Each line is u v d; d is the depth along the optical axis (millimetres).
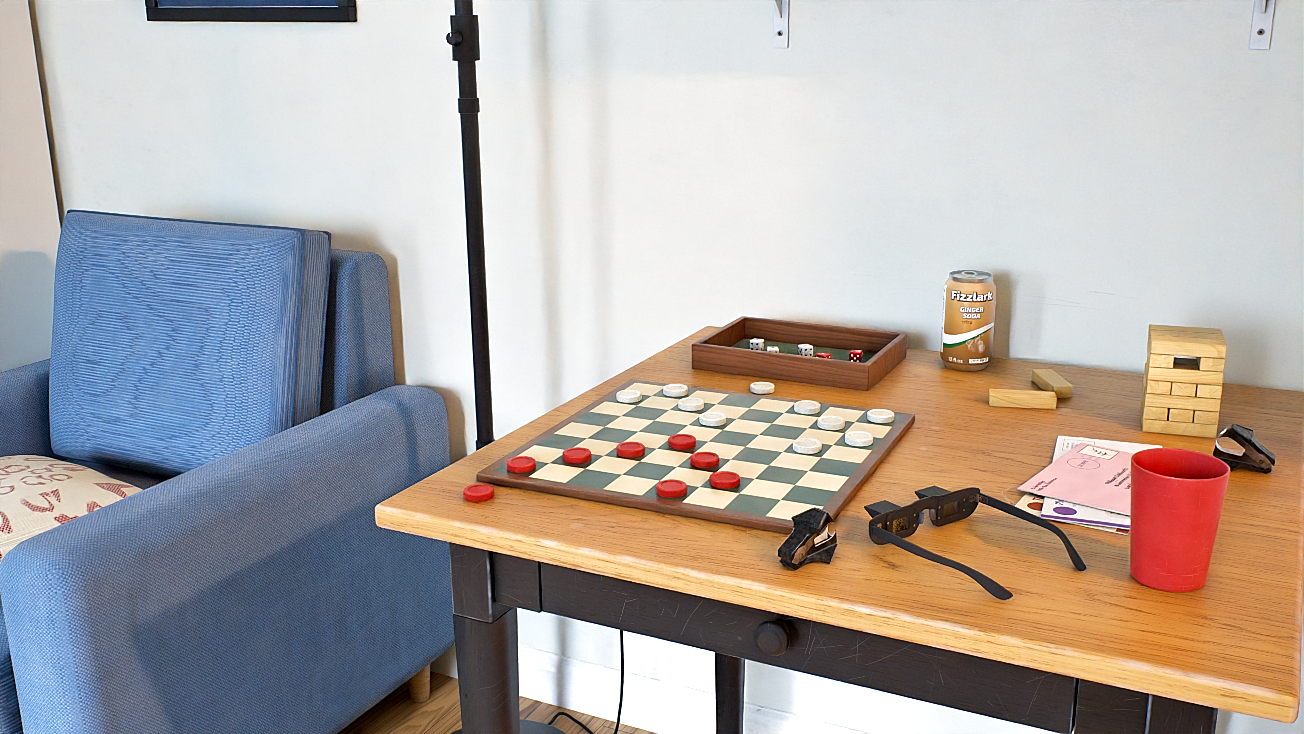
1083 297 1650
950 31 1642
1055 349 1684
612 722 2173
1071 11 1569
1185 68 1527
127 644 1556
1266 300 1551
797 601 1025
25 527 1700
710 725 2084
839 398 1522
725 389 1564
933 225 1717
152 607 1585
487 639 1259
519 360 2093
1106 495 1198
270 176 2241
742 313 1882
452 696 2262
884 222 1747
